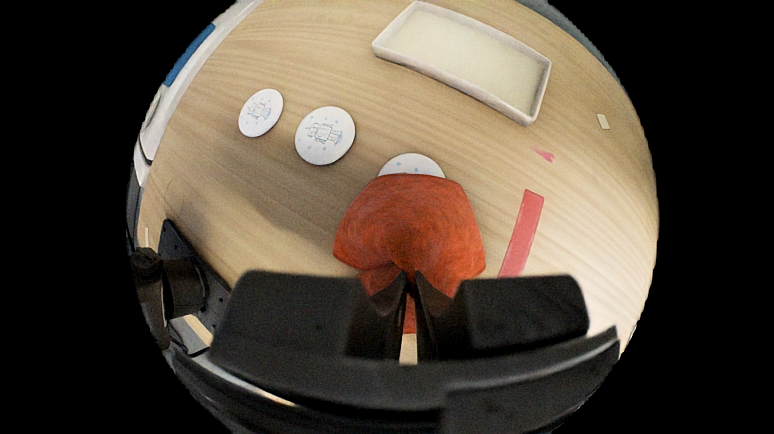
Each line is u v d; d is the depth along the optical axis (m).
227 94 0.238
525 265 0.198
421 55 0.215
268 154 0.225
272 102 0.221
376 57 0.224
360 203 0.186
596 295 0.188
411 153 0.208
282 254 0.216
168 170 0.241
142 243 0.242
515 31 0.215
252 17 0.254
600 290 0.187
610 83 0.198
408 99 0.217
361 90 0.222
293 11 0.243
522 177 0.204
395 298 0.087
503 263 0.200
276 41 0.239
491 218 0.204
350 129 0.213
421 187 0.185
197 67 0.277
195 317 0.222
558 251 0.196
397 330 0.087
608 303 0.184
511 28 0.215
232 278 0.219
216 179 0.229
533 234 0.199
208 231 0.226
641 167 0.188
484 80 0.208
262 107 0.222
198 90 0.248
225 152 0.231
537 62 0.205
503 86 0.207
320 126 0.214
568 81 0.205
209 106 0.240
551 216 0.199
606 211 0.193
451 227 0.164
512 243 0.201
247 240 0.220
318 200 0.217
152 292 0.106
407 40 0.218
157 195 0.241
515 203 0.203
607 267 0.188
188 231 0.229
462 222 0.173
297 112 0.226
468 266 0.189
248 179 0.225
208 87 0.245
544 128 0.205
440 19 0.218
